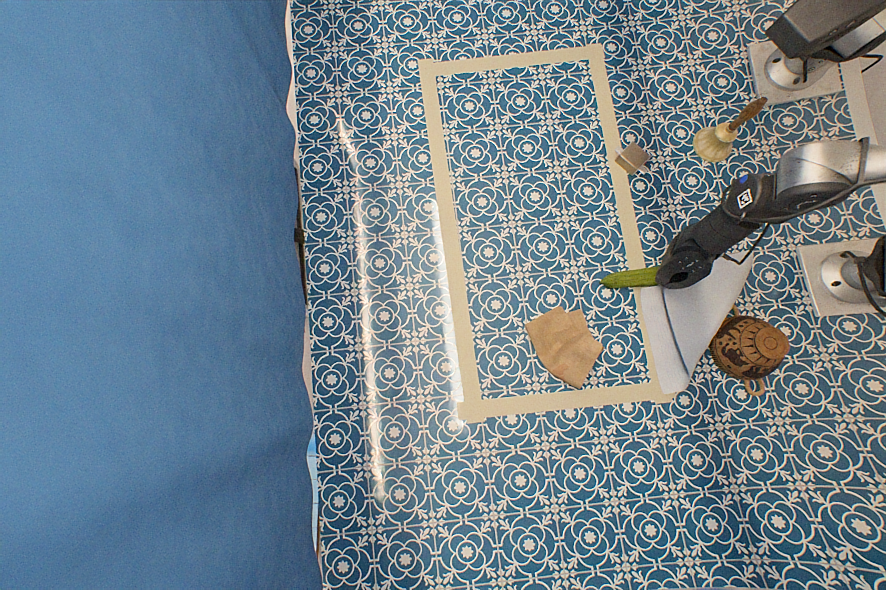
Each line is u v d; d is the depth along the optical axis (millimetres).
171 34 519
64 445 311
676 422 925
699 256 813
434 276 979
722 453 915
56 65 359
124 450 361
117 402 367
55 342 319
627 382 940
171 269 462
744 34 1099
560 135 1046
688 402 933
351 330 954
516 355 948
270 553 648
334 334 953
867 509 902
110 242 374
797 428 926
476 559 872
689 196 1020
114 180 387
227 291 591
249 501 609
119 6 446
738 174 1031
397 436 914
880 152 601
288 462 787
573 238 999
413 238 995
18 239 296
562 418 924
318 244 990
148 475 383
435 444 912
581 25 1102
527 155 1035
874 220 1012
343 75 1070
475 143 1040
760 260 993
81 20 399
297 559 773
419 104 1057
